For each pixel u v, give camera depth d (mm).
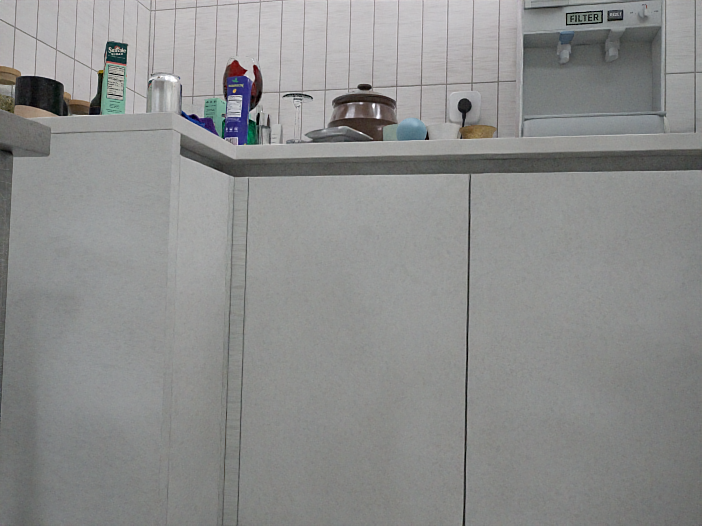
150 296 1052
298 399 1250
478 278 1181
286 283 1267
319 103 1816
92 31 1683
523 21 1264
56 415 1082
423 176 1214
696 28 1597
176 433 1085
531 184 1167
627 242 1125
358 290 1232
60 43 1561
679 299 1101
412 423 1196
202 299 1172
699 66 1591
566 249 1148
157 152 1062
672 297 1104
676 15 1609
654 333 1108
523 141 1174
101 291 1074
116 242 1072
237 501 1269
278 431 1256
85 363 1074
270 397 1263
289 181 1276
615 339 1122
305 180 1268
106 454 1057
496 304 1171
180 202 1086
